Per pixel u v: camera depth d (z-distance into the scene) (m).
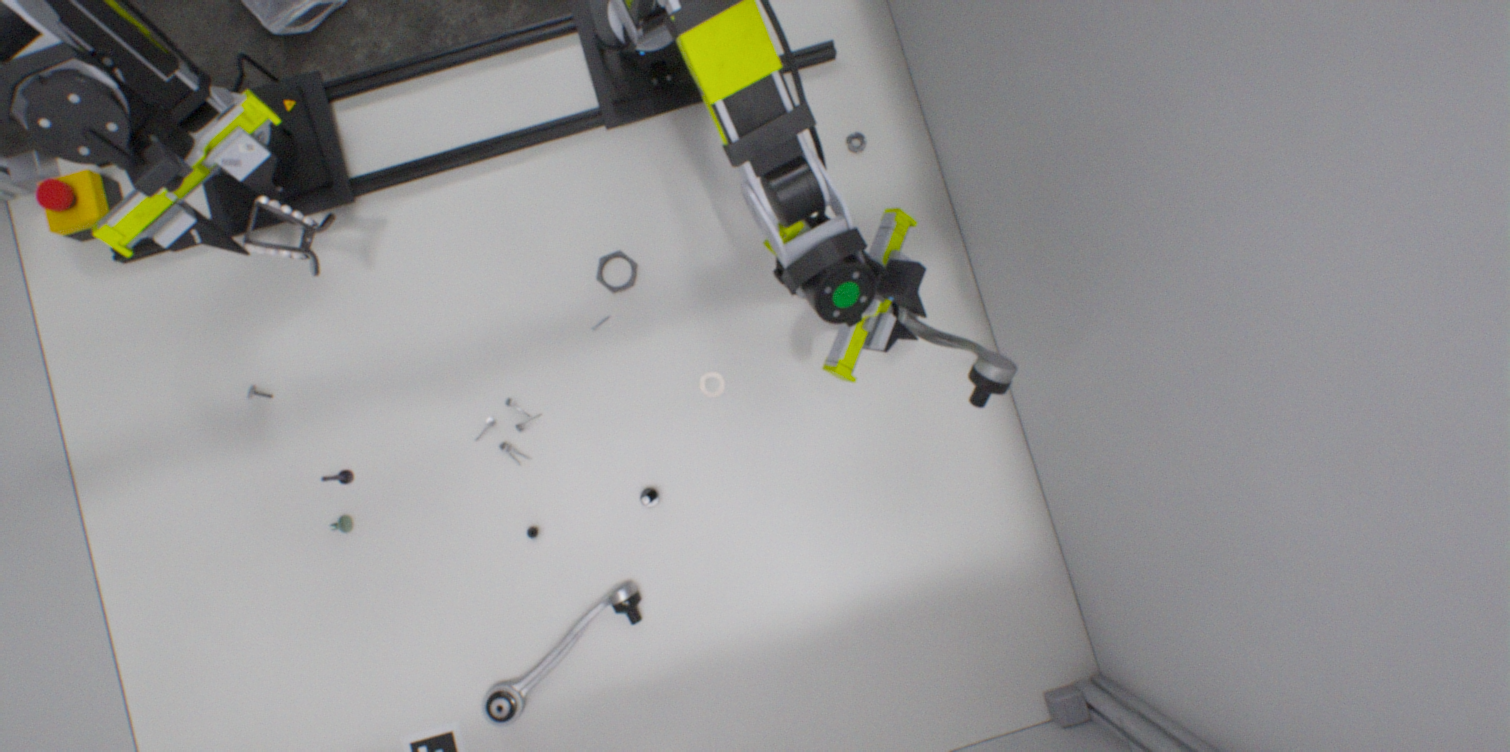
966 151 0.979
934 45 0.982
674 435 1.065
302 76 1.070
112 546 1.055
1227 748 0.766
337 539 1.056
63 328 1.074
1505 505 0.406
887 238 0.833
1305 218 0.480
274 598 1.051
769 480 1.061
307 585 1.052
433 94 1.096
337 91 1.075
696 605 1.050
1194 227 0.587
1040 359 0.940
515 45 1.092
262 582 1.052
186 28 1.866
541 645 1.047
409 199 1.086
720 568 1.054
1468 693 0.463
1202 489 0.678
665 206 1.085
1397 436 0.460
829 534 1.057
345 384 1.069
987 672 1.045
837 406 1.068
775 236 0.704
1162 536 0.771
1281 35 0.459
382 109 1.094
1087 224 0.740
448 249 1.081
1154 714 0.892
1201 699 0.789
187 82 0.875
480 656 1.046
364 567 1.053
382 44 1.863
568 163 1.089
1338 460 0.512
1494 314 0.382
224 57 1.861
